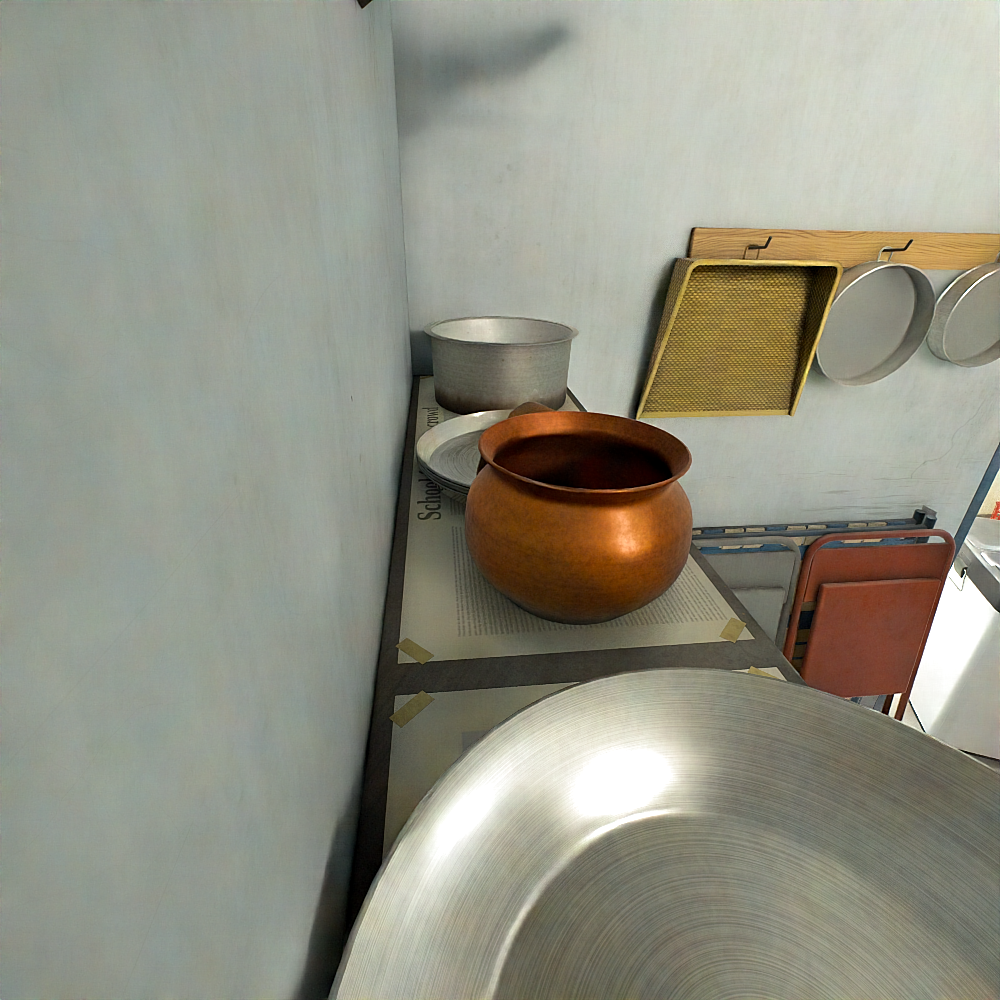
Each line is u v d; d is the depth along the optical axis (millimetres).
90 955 79
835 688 1468
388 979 192
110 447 88
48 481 74
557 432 491
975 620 1687
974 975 233
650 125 970
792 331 1156
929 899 253
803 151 1018
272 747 163
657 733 300
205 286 127
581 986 227
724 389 1204
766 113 982
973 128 1033
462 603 456
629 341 1147
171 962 101
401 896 210
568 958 236
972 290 1156
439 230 1009
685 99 958
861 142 1022
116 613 88
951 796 259
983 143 1047
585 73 924
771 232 1060
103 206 89
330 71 302
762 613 1353
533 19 883
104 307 88
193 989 109
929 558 1390
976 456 1390
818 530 1353
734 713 302
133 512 94
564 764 283
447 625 431
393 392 645
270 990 154
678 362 1161
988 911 239
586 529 366
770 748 295
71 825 76
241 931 135
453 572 495
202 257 126
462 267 1043
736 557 1321
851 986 229
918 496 1428
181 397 113
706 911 253
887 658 1453
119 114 94
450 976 214
